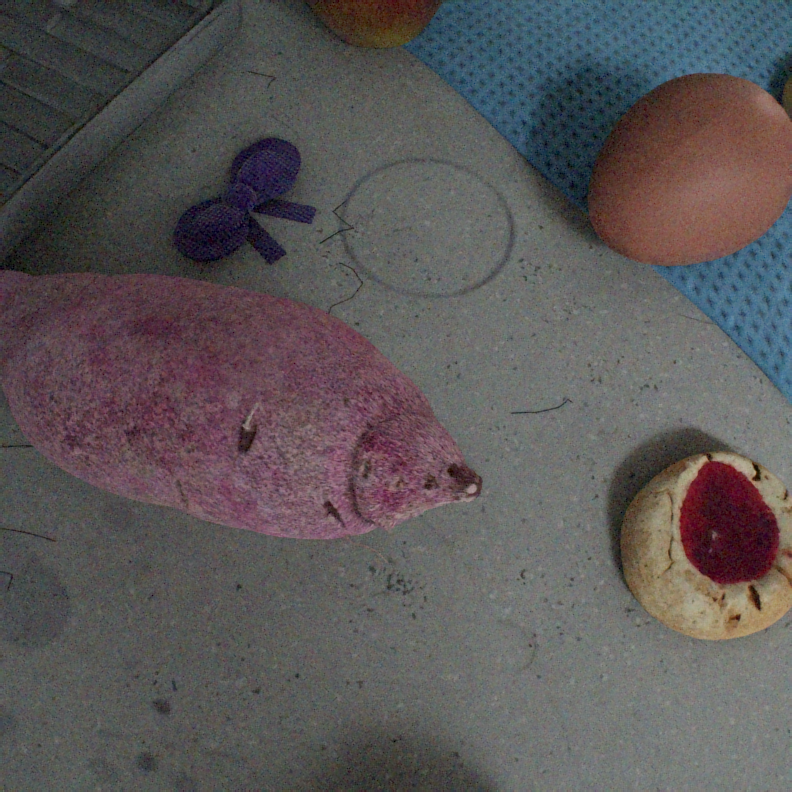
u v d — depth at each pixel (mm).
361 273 289
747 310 288
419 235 297
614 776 222
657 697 232
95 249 288
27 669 225
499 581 245
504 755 223
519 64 334
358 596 241
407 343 278
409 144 315
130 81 300
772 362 279
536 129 319
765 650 239
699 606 230
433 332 280
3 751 215
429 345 278
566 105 326
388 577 244
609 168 261
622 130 263
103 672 227
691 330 286
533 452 263
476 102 323
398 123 320
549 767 222
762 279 294
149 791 213
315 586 242
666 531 237
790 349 282
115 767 215
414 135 317
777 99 339
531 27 346
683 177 249
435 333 280
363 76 330
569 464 262
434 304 285
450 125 321
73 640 230
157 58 306
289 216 296
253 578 241
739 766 223
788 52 354
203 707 224
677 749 225
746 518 243
